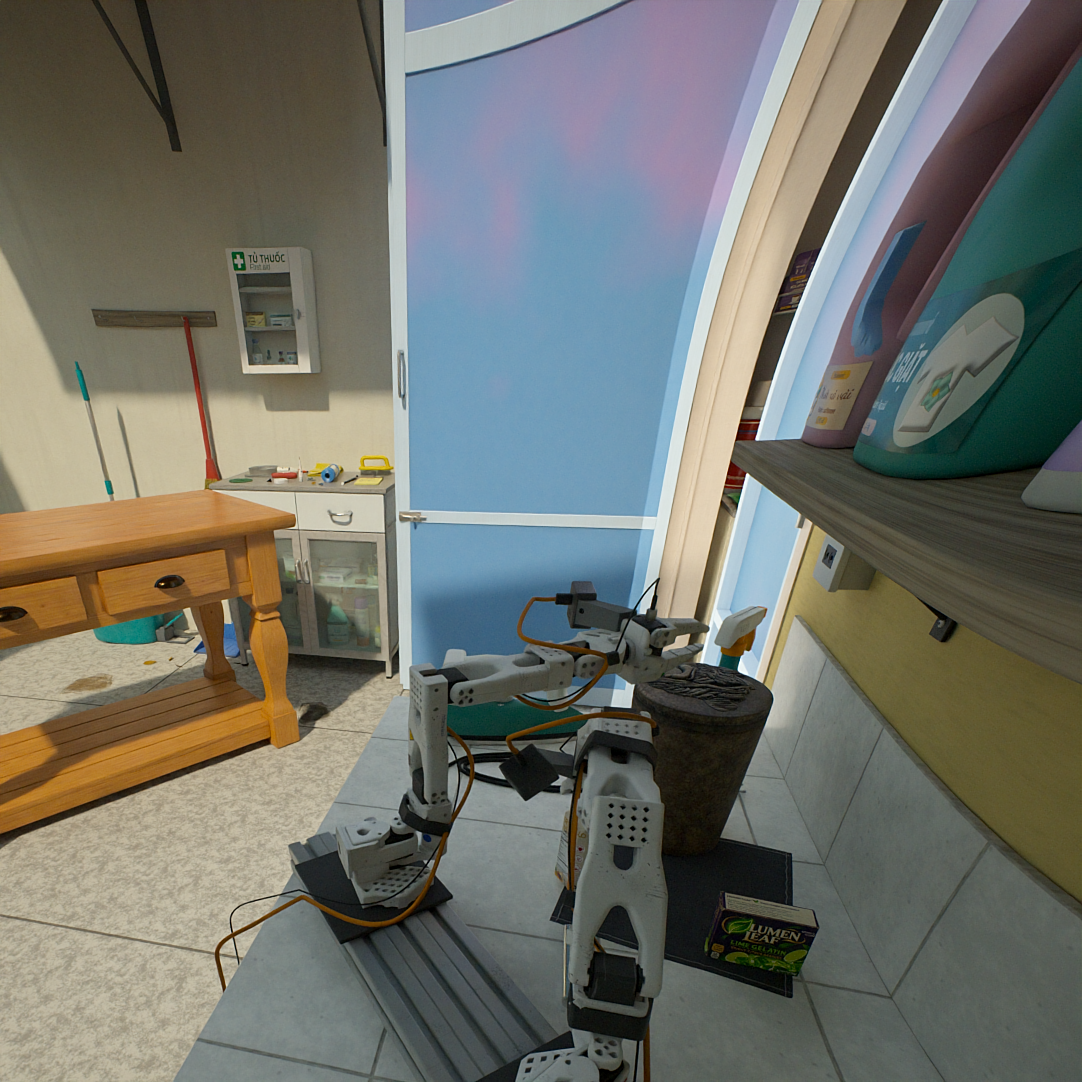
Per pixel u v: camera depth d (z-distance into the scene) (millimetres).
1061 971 498
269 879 1990
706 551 2519
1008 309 420
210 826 2225
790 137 1999
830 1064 596
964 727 612
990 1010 546
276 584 2355
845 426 605
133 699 2803
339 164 2633
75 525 2157
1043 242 419
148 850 2123
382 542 2868
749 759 771
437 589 2811
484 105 2053
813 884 792
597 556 2580
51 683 3252
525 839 874
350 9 2491
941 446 440
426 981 629
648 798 533
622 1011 476
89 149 2839
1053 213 425
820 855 833
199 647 3595
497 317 2262
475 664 664
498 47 2010
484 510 2597
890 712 729
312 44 2541
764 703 741
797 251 2477
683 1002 652
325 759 2585
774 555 1298
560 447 2417
